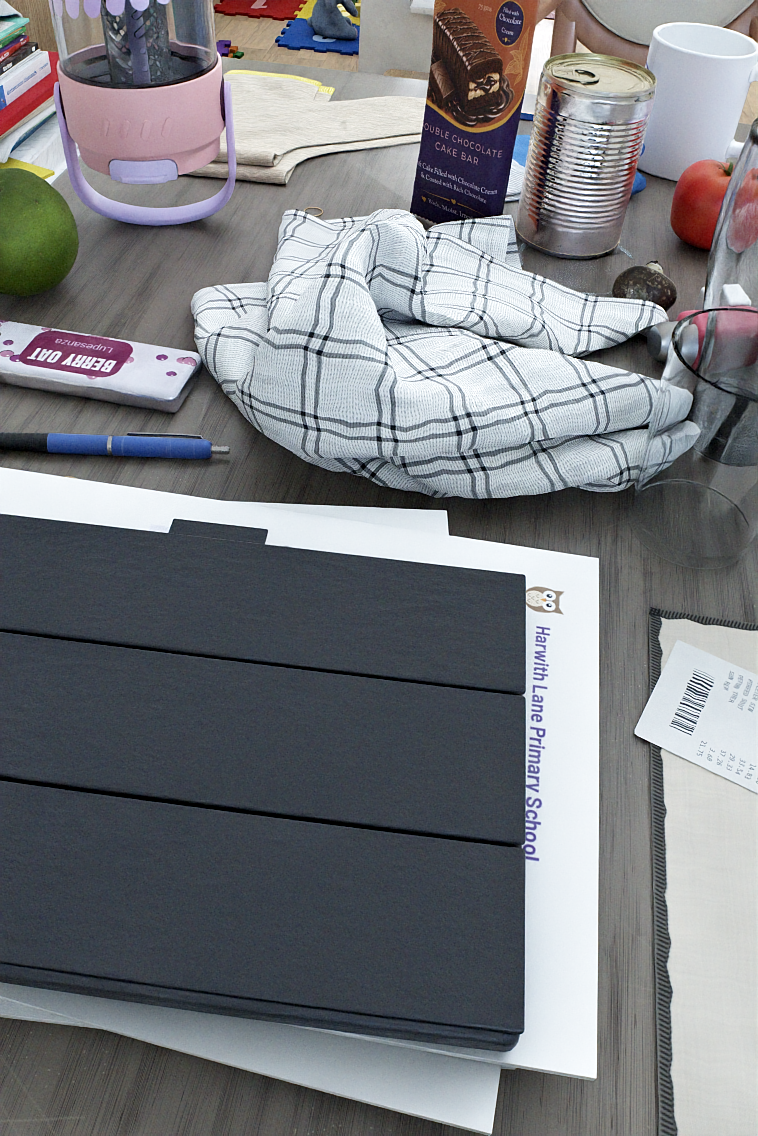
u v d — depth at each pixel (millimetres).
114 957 260
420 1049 265
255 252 615
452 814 297
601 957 306
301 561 370
